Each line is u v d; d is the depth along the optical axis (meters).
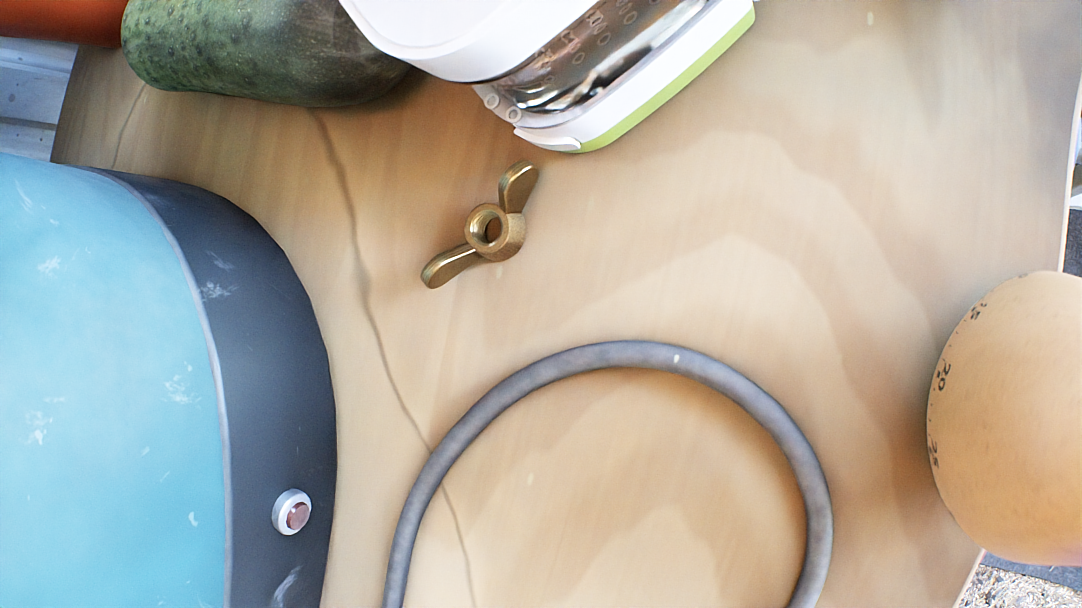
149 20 0.187
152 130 0.264
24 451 0.106
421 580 0.198
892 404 0.135
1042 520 0.064
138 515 0.136
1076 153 0.131
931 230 0.130
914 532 0.131
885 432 0.136
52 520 0.111
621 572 0.167
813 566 0.137
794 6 0.142
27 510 0.104
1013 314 0.082
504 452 0.183
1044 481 0.063
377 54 0.164
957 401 0.091
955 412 0.092
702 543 0.157
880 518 0.136
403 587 0.196
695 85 0.156
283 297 0.200
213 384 0.165
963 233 0.125
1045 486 0.063
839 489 0.141
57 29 0.231
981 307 0.097
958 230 0.126
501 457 0.184
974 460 0.083
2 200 0.123
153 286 0.157
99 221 0.154
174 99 0.256
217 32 0.171
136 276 0.153
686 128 0.158
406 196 0.197
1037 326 0.074
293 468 0.189
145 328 0.148
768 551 0.149
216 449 0.162
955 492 0.091
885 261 0.136
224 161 0.238
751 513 0.151
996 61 0.115
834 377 0.142
